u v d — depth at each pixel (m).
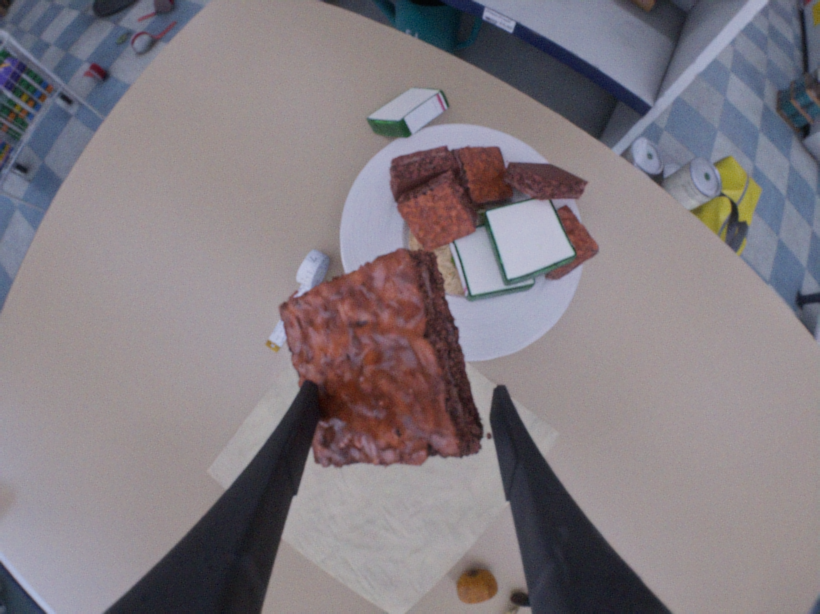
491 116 0.534
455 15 0.746
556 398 0.493
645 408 0.496
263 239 0.500
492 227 0.429
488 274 0.445
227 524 0.075
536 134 0.534
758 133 1.592
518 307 0.467
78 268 0.482
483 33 0.938
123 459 0.455
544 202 0.427
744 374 0.509
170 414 0.467
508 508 0.474
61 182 1.392
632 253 0.520
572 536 0.075
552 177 0.401
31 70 0.818
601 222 0.523
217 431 0.469
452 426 0.112
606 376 0.499
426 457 0.119
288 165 0.513
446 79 0.539
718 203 1.186
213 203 0.503
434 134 0.480
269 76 0.529
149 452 0.459
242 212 0.503
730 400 0.503
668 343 0.508
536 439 0.485
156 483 0.454
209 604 0.055
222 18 0.542
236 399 0.475
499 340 0.456
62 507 0.434
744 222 1.129
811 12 1.653
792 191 1.564
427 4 0.843
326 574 0.452
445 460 0.478
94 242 0.488
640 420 0.494
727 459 0.492
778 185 1.559
